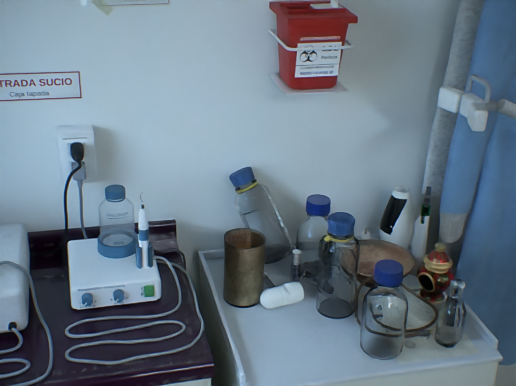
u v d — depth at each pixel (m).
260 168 1.721
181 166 1.670
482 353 1.473
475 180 1.681
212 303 1.591
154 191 1.681
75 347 1.357
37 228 1.651
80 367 1.317
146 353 1.355
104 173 1.632
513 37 1.533
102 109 1.567
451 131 1.713
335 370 1.410
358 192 1.817
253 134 1.678
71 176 1.475
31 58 1.487
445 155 1.737
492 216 1.716
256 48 1.591
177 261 1.630
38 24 1.462
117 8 1.485
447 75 1.649
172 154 1.651
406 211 1.730
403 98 1.733
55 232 1.633
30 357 1.337
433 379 1.454
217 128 1.650
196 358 1.347
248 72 1.610
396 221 1.734
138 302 1.492
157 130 1.618
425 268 1.596
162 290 1.531
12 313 1.359
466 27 1.602
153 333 1.406
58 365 1.320
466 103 1.376
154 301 1.496
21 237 1.506
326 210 1.605
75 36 1.489
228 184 1.719
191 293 1.525
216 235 1.772
